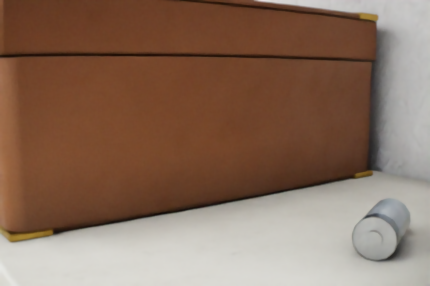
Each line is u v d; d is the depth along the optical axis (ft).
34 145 1.046
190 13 1.229
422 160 1.667
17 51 0.999
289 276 0.890
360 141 1.669
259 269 0.923
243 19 1.325
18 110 1.017
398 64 1.707
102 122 1.131
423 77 1.635
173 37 1.210
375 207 1.026
